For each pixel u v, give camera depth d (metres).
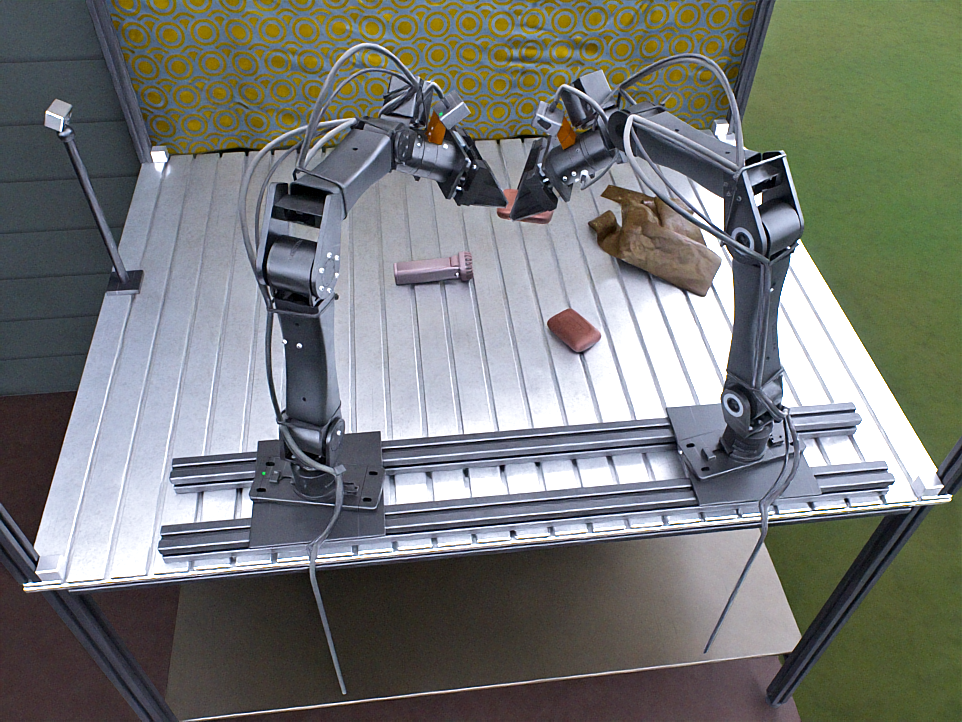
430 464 1.292
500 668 1.775
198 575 1.194
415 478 1.293
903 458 1.340
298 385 1.083
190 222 1.717
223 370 1.439
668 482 1.249
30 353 2.447
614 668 1.780
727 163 1.003
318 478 1.160
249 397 1.414
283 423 1.104
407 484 1.285
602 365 1.466
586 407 1.399
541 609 1.869
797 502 1.274
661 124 1.126
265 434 1.346
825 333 1.548
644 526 1.247
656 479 1.302
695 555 1.971
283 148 2.054
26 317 2.346
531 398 1.410
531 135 2.113
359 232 1.707
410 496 1.270
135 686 1.458
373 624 1.836
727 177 1.022
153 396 1.395
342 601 1.872
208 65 1.754
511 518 1.207
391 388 1.419
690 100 1.946
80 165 1.379
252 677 1.750
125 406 1.379
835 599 1.605
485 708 1.947
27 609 2.090
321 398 1.082
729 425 1.224
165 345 1.476
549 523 1.230
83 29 1.785
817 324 1.550
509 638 1.821
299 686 1.739
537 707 1.951
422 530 1.211
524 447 1.288
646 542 1.992
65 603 1.241
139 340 1.483
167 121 1.827
